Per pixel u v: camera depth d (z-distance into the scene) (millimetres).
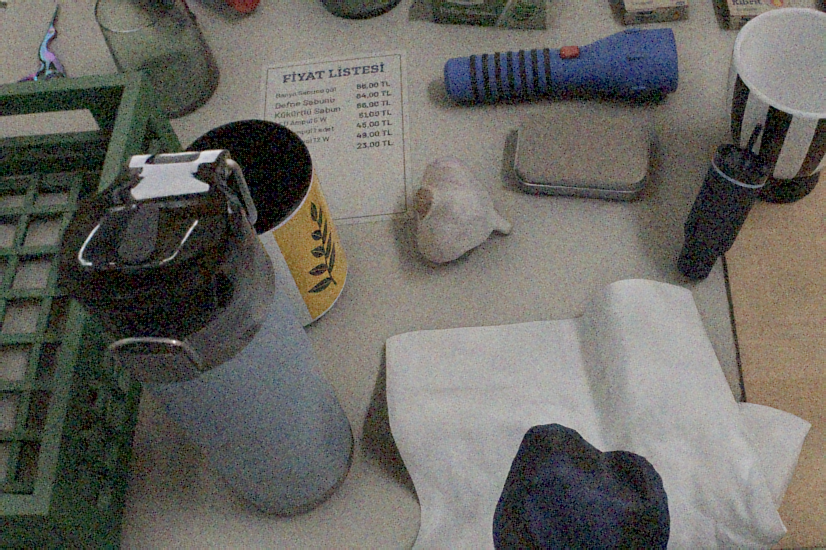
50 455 483
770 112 574
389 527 571
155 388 408
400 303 638
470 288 643
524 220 667
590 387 602
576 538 518
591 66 683
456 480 568
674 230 664
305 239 553
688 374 558
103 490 550
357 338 626
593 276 648
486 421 554
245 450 471
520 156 665
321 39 742
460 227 611
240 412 435
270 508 555
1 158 659
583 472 537
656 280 647
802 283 642
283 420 466
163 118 635
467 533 548
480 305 637
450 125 704
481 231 630
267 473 502
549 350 618
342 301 638
